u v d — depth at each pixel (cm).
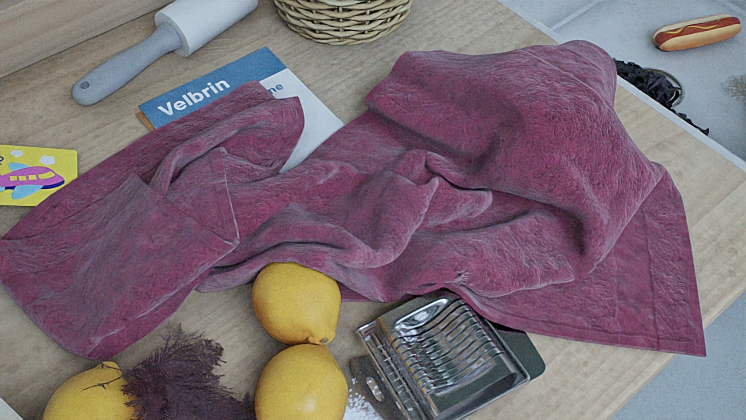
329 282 52.4
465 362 53.0
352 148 66.1
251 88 70.2
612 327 56.0
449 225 61.2
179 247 53.9
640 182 58.6
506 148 58.1
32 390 52.9
